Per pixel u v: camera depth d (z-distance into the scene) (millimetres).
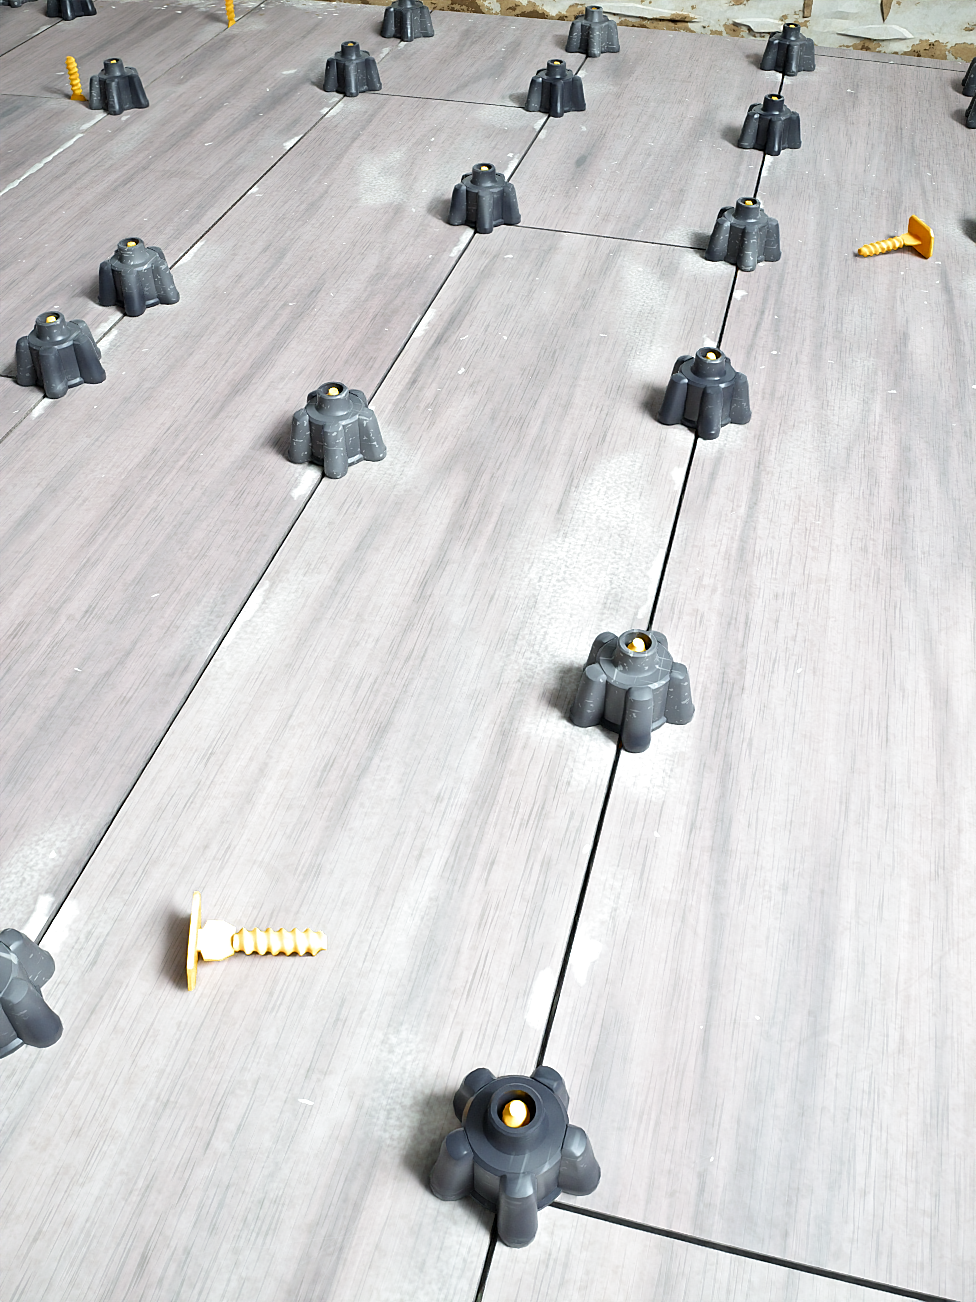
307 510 652
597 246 883
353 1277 370
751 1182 392
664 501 659
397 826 498
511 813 503
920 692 555
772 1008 438
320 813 503
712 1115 409
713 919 466
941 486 671
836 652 574
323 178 973
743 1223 382
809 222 917
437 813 503
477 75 1154
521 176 976
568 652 573
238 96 1114
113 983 444
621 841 493
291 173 981
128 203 940
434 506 655
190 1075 418
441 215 921
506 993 443
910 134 1055
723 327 821
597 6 1189
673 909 469
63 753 526
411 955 454
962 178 985
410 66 1173
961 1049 426
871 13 1203
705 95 1118
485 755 526
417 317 805
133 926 462
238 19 1291
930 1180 391
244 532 638
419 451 692
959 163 1009
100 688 555
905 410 727
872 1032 431
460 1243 378
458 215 901
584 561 622
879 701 550
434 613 593
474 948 457
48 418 718
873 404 731
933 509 655
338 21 1282
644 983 446
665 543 632
